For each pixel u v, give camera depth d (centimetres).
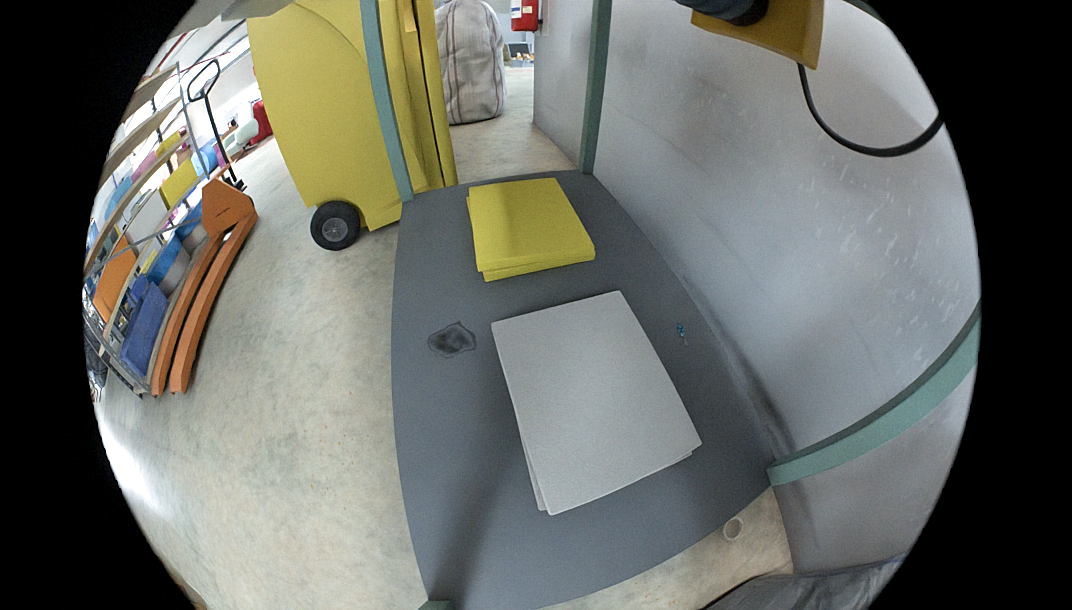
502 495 33.1
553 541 29.1
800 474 23.8
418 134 75.9
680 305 53.2
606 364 41.3
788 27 10.2
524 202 65.3
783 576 20.4
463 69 137.4
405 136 76.3
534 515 31.4
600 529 29.9
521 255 54.0
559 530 30.1
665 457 32.3
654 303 53.4
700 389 42.2
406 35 49.0
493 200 65.9
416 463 35.1
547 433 35.1
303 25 29.9
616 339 43.9
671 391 38.3
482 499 32.6
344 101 56.8
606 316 46.6
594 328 45.1
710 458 34.7
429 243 63.6
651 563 25.8
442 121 76.2
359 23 39.5
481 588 24.3
